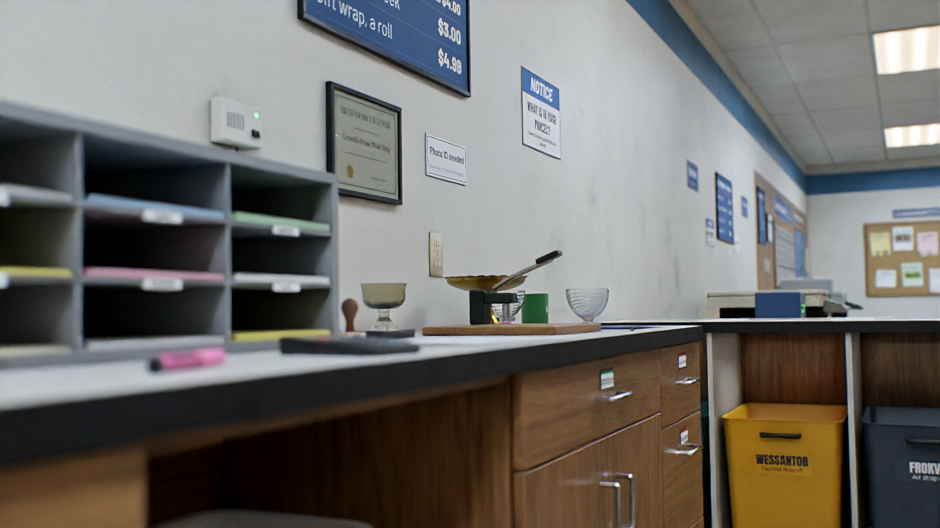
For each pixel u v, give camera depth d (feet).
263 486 5.110
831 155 36.228
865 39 20.386
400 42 7.390
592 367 5.507
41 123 3.099
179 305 4.041
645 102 14.628
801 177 37.088
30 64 4.268
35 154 3.332
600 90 12.437
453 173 8.232
